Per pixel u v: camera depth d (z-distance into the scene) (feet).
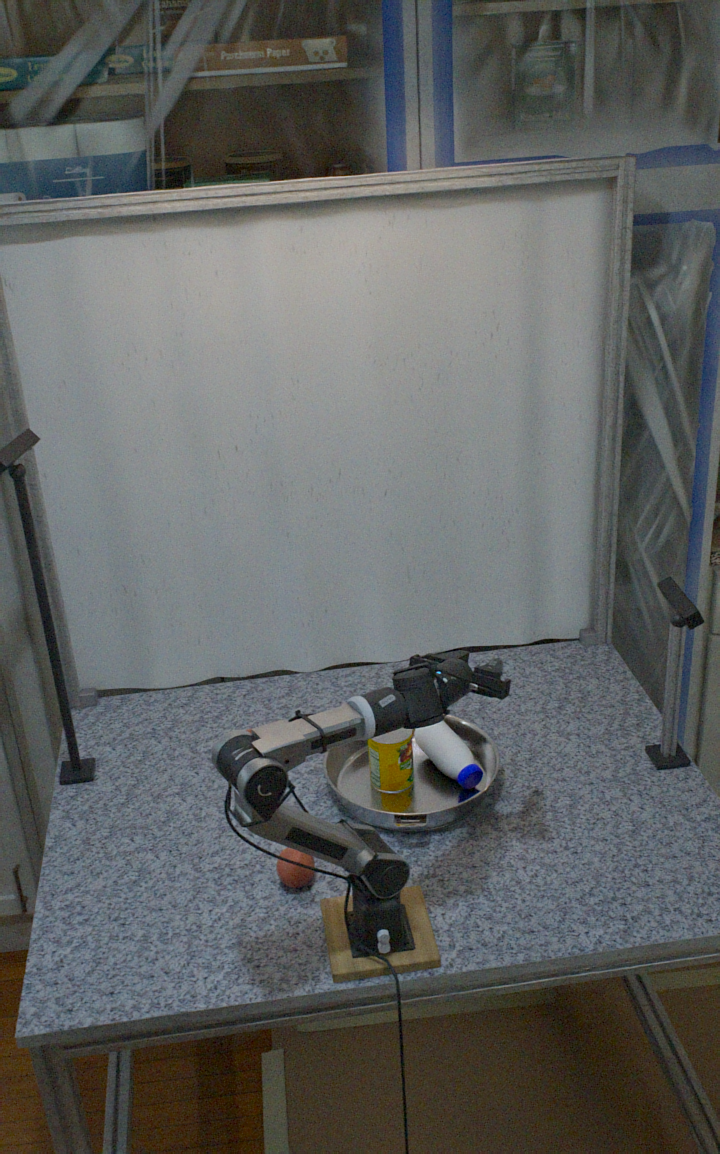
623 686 7.290
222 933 5.543
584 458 7.276
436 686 4.986
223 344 6.687
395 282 6.637
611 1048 8.064
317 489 7.151
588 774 6.495
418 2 6.443
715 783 9.187
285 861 5.336
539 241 6.674
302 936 5.494
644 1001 7.499
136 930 5.595
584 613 7.787
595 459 7.301
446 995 5.336
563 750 6.714
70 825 6.355
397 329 6.759
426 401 6.992
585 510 7.440
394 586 7.478
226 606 7.419
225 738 4.714
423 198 6.464
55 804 6.534
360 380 6.851
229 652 7.579
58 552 7.152
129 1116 6.989
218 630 7.515
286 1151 7.475
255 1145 7.545
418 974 5.238
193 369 6.705
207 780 6.654
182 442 6.916
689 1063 7.049
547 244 6.690
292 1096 7.863
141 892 5.836
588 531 7.514
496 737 6.871
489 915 5.547
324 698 7.368
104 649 7.486
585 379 7.044
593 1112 7.614
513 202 6.535
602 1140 7.425
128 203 6.121
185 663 7.546
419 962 5.230
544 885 5.711
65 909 5.756
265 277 6.518
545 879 5.749
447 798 6.338
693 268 7.118
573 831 6.064
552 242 6.686
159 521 7.088
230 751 4.656
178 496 7.056
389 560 7.388
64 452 6.859
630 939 5.354
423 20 6.486
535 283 6.775
